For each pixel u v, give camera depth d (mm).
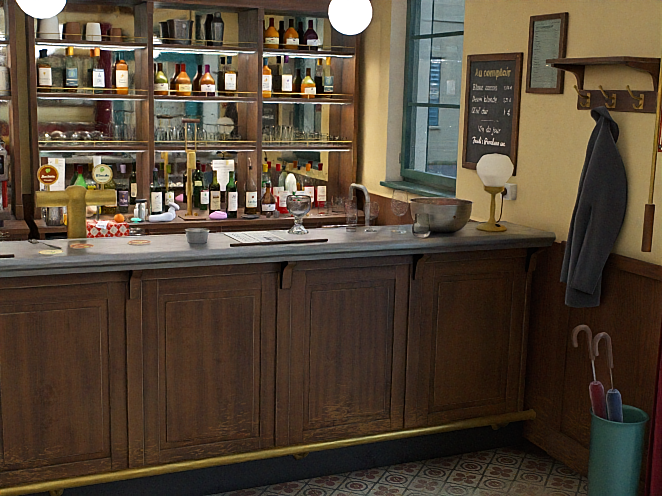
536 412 4410
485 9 4659
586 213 3745
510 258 4218
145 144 5629
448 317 4139
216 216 5492
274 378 3832
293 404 3890
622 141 3752
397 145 5831
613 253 3815
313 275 3821
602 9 3827
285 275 3725
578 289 3726
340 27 3823
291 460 3919
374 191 6000
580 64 3902
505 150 4525
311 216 5761
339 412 3994
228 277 3668
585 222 3746
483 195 4761
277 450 3756
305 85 5962
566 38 4050
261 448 3865
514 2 4418
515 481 4004
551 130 4193
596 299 3833
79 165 5515
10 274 3201
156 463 3683
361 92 6116
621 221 3737
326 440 3856
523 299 4290
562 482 4006
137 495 3659
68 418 3506
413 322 4050
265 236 3812
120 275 3470
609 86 3810
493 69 4590
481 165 4107
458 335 4179
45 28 5237
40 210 5334
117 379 3555
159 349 3612
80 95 5326
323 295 3860
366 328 3974
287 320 3795
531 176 4356
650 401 3671
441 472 4079
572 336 3513
